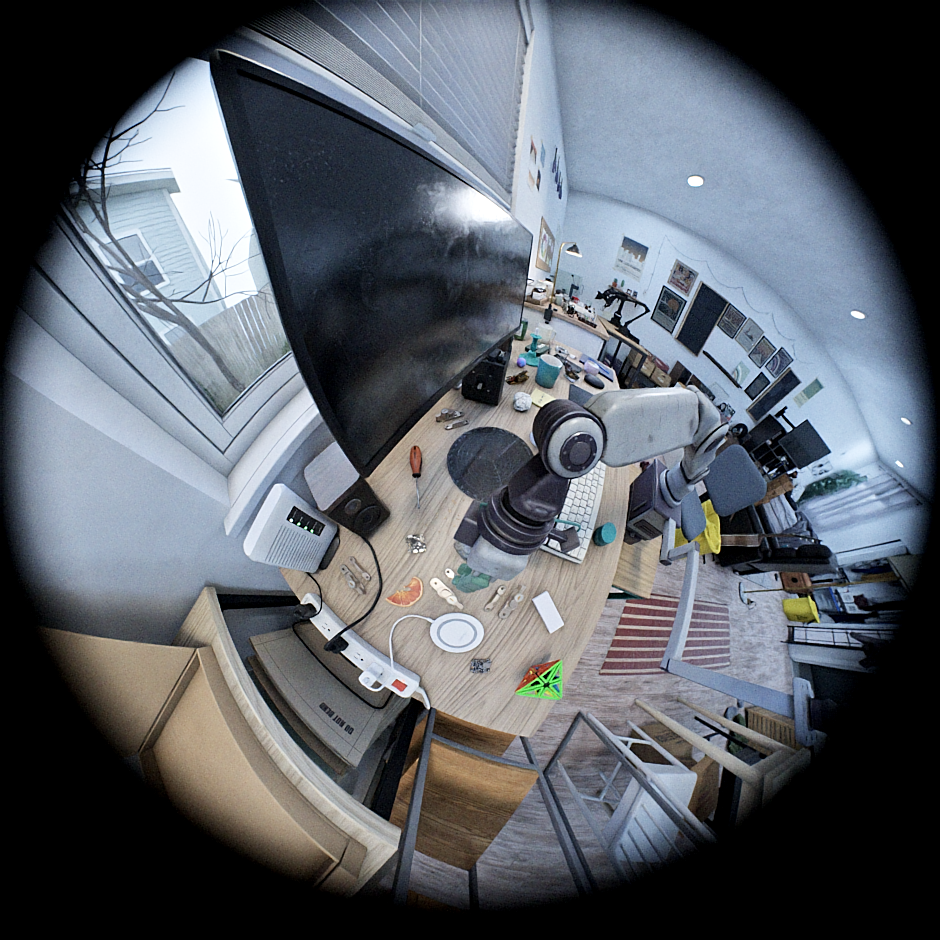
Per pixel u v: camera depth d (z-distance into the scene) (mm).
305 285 52
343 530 323
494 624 230
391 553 311
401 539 331
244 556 139
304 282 50
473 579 152
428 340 194
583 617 214
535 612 241
